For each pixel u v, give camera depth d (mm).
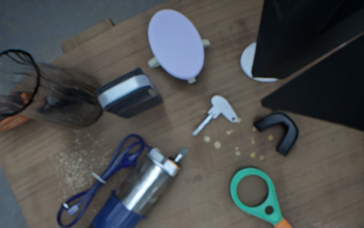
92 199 511
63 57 466
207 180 474
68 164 505
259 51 58
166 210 495
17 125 483
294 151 441
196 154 468
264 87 427
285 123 414
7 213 1370
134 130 476
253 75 65
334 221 452
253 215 474
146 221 505
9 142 514
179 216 494
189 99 451
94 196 510
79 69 467
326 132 424
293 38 50
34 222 539
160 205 495
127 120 474
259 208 459
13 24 1169
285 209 463
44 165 512
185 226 496
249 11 402
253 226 477
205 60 433
